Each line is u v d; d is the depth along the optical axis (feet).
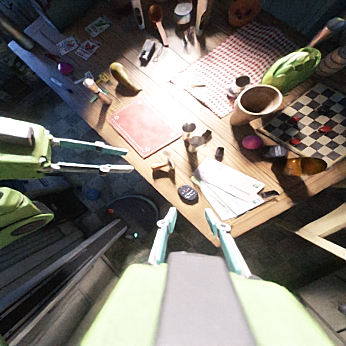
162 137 1.255
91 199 3.959
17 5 2.965
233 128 1.182
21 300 1.075
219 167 1.158
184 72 1.256
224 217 1.160
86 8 1.419
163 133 1.255
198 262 0.167
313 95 1.089
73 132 4.209
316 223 1.296
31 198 3.334
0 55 3.125
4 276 2.269
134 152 1.307
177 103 1.263
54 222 3.168
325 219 1.280
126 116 1.314
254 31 1.179
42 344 2.046
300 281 3.110
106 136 1.356
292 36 1.139
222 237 0.367
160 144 1.255
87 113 1.397
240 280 0.183
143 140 1.281
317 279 2.970
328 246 1.064
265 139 1.142
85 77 1.405
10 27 1.323
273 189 1.120
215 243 1.171
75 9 1.380
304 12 2.584
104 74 1.374
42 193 3.435
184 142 1.240
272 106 0.897
